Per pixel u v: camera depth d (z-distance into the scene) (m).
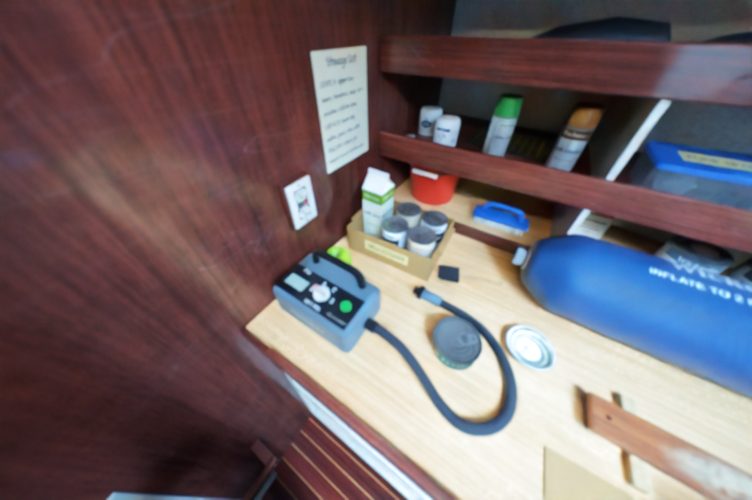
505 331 0.567
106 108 0.273
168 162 0.339
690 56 0.384
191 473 0.604
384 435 0.424
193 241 0.407
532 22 0.810
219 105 0.368
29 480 0.335
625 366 0.510
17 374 0.289
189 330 0.459
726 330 0.400
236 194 0.442
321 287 0.522
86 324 0.327
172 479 0.558
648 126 0.459
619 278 0.462
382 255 0.711
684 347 0.429
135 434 0.442
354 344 0.509
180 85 0.321
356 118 0.652
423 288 0.614
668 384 0.484
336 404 0.440
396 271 0.704
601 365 0.511
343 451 1.066
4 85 0.218
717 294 0.418
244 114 0.403
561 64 0.466
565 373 0.499
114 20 0.256
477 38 0.512
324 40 0.483
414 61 0.601
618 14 0.689
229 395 0.620
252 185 0.463
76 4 0.234
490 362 0.515
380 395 0.470
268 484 0.914
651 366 0.510
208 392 0.556
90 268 0.310
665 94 0.418
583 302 0.487
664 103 0.433
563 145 0.602
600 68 0.442
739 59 0.362
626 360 0.519
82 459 0.382
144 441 0.462
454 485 0.378
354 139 0.677
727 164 0.503
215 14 0.325
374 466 0.962
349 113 0.621
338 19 0.494
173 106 0.322
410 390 0.476
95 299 0.325
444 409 0.436
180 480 0.580
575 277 0.488
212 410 0.588
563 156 0.612
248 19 0.360
